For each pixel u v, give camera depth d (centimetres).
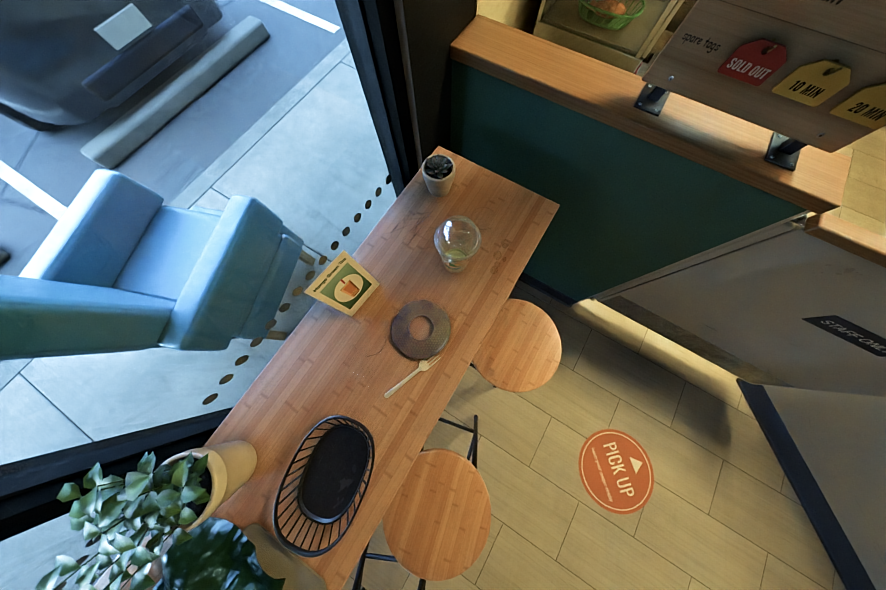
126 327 71.2
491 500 122.0
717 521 119.2
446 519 66.7
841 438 104.0
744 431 129.7
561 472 125.1
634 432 129.9
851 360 80.6
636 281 104.5
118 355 142.1
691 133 51.5
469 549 64.8
